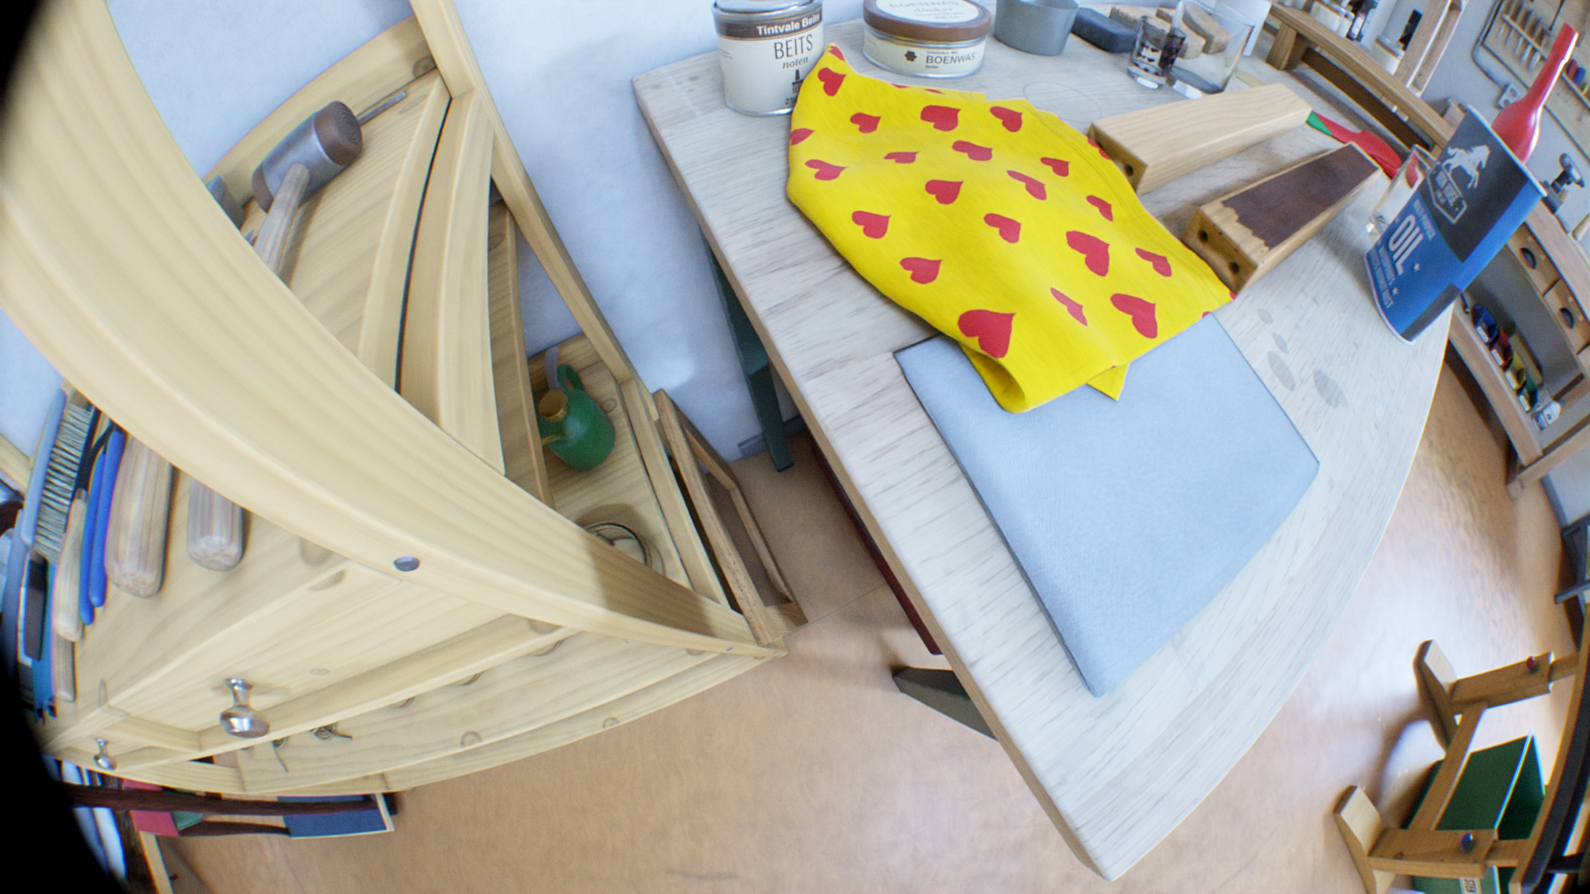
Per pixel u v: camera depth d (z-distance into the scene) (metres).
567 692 0.394
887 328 0.218
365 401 0.089
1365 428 0.188
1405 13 0.928
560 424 0.470
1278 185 0.256
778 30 0.262
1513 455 0.891
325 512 0.066
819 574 0.913
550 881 0.533
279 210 0.132
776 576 0.866
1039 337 0.185
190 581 0.062
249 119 0.167
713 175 0.278
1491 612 0.632
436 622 0.165
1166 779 0.118
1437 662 0.597
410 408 0.110
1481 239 0.138
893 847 0.635
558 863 0.560
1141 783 0.119
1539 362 0.781
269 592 0.071
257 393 0.050
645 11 0.334
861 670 0.817
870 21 0.330
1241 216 0.231
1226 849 0.540
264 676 0.109
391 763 0.307
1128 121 0.279
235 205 0.169
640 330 0.624
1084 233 0.232
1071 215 0.238
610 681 0.405
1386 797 0.470
